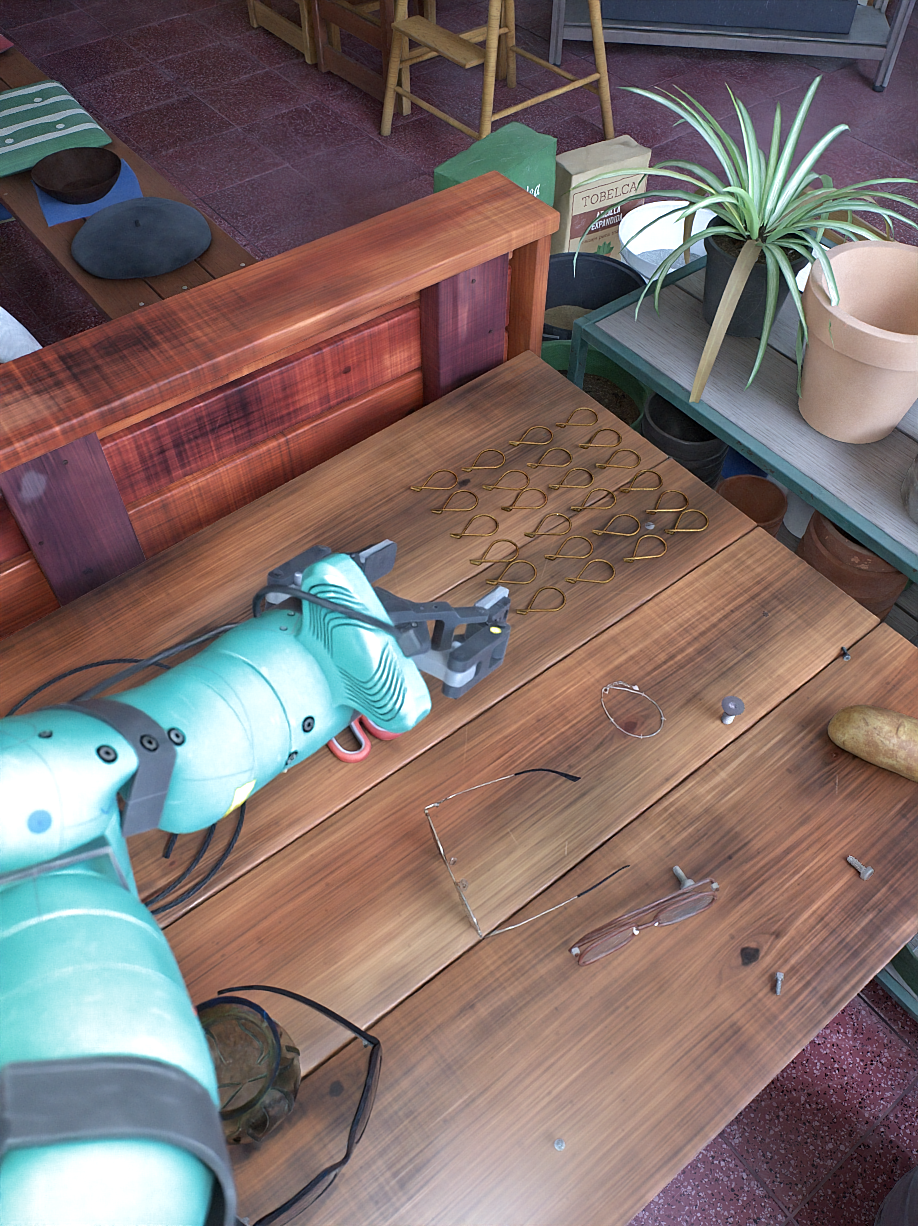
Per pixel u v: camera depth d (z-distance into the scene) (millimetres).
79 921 275
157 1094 226
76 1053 229
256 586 940
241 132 3012
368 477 1030
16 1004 245
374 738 836
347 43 3412
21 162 1969
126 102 3141
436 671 530
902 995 1304
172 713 395
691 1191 1266
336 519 993
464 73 3264
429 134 3001
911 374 918
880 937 730
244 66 3300
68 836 336
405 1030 690
